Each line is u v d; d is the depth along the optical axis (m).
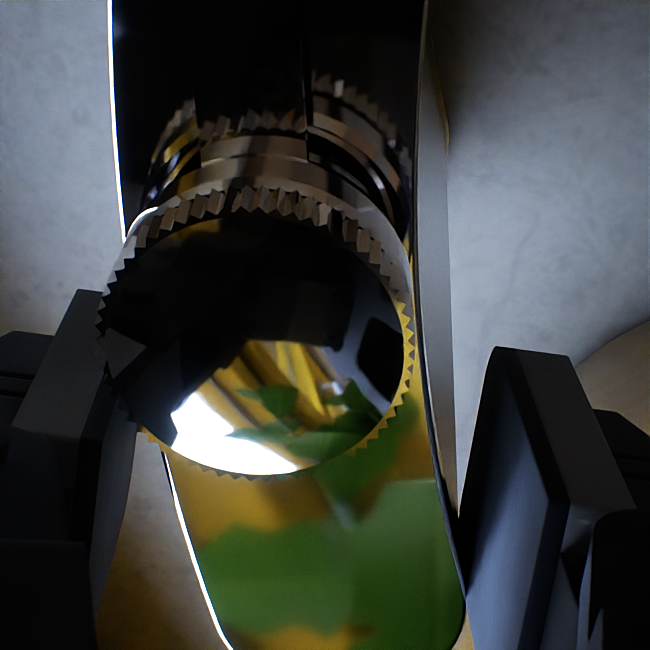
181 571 0.287
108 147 0.246
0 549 0.081
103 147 0.246
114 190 0.250
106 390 0.120
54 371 0.122
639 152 0.242
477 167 0.245
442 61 0.236
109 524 0.130
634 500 0.125
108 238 0.254
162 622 0.294
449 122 0.241
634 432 0.140
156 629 0.294
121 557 0.286
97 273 0.257
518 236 0.250
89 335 0.131
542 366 0.141
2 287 0.260
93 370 0.124
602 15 0.232
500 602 0.126
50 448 0.106
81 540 0.113
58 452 0.106
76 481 0.112
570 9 0.232
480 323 0.259
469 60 0.236
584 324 0.258
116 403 0.119
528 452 0.123
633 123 0.240
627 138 0.241
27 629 0.074
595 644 0.086
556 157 0.243
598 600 0.097
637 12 0.231
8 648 0.073
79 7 0.235
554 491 0.114
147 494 0.279
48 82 0.241
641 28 0.232
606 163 0.243
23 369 0.132
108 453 0.118
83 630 0.075
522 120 0.241
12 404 0.125
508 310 0.257
